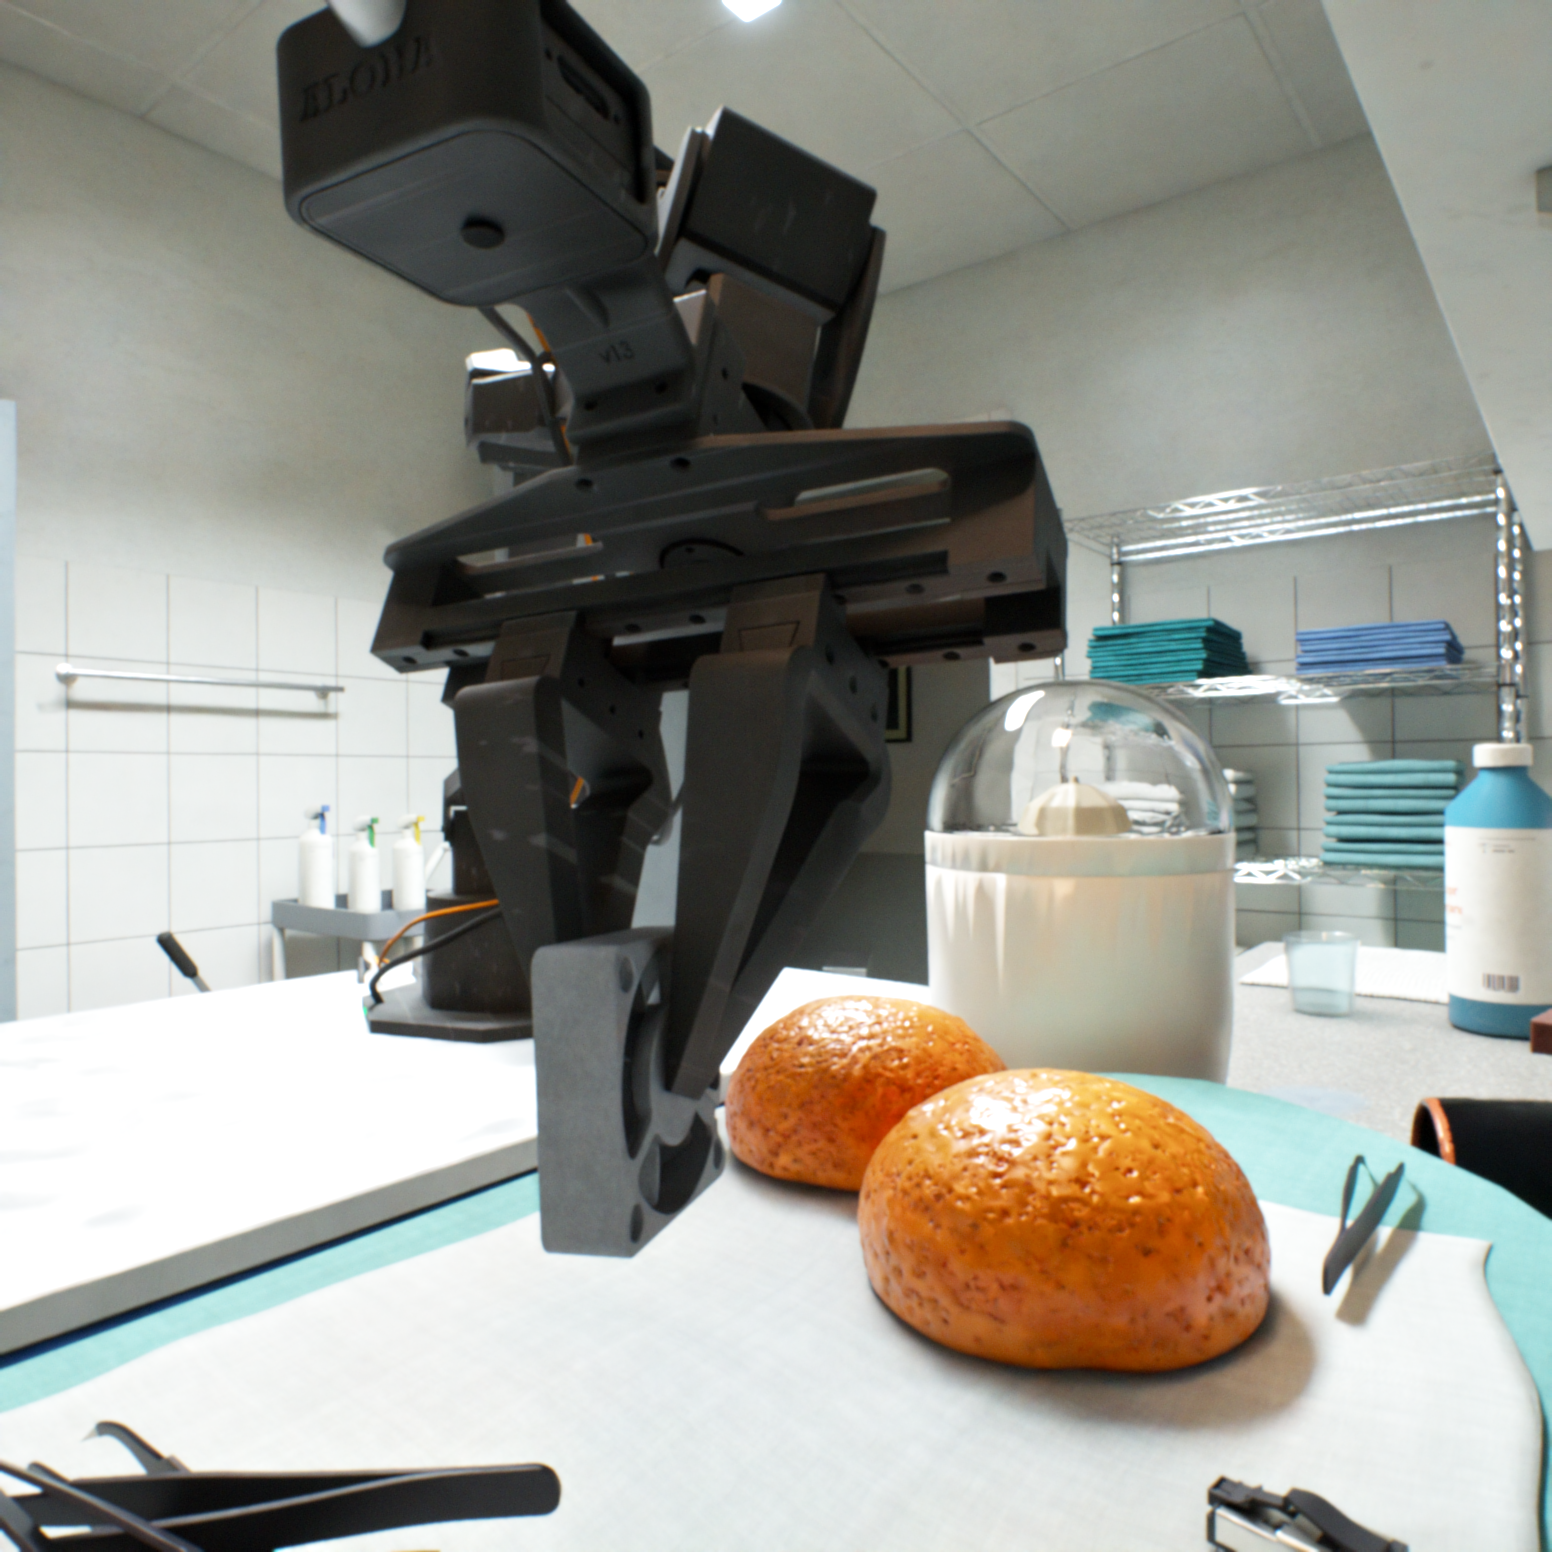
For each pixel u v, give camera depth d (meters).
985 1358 0.248
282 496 2.587
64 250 2.223
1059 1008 0.531
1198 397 2.677
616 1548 0.189
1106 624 2.821
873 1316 0.271
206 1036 0.674
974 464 0.194
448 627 0.236
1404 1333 0.259
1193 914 0.534
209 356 2.455
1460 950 0.888
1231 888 0.560
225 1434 0.223
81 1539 0.162
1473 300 0.570
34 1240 0.370
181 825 2.392
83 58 2.136
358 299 2.749
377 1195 0.421
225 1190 0.416
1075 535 2.878
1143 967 0.525
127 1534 0.162
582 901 0.220
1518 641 2.230
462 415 2.995
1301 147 2.492
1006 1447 0.217
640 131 0.175
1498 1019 0.862
